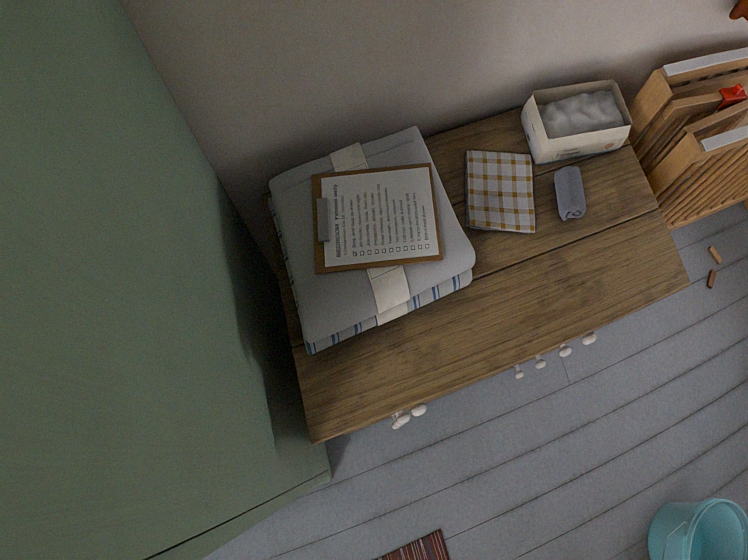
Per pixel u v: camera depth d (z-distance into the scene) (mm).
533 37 799
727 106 940
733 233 1805
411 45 720
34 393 217
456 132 944
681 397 1611
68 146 308
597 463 1551
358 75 739
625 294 843
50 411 227
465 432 1587
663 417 1591
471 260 747
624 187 908
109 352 309
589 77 978
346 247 728
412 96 836
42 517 198
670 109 917
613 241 874
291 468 875
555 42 831
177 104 651
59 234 275
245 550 1477
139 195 432
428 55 754
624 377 1636
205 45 582
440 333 823
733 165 1091
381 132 901
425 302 800
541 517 1503
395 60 738
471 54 788
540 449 1568
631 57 957
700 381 1626
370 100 805
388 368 805
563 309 835
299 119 782
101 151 364
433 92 847
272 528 1499
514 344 817
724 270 1756
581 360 1656
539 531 1490
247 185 895
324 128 827
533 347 815
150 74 544
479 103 930
